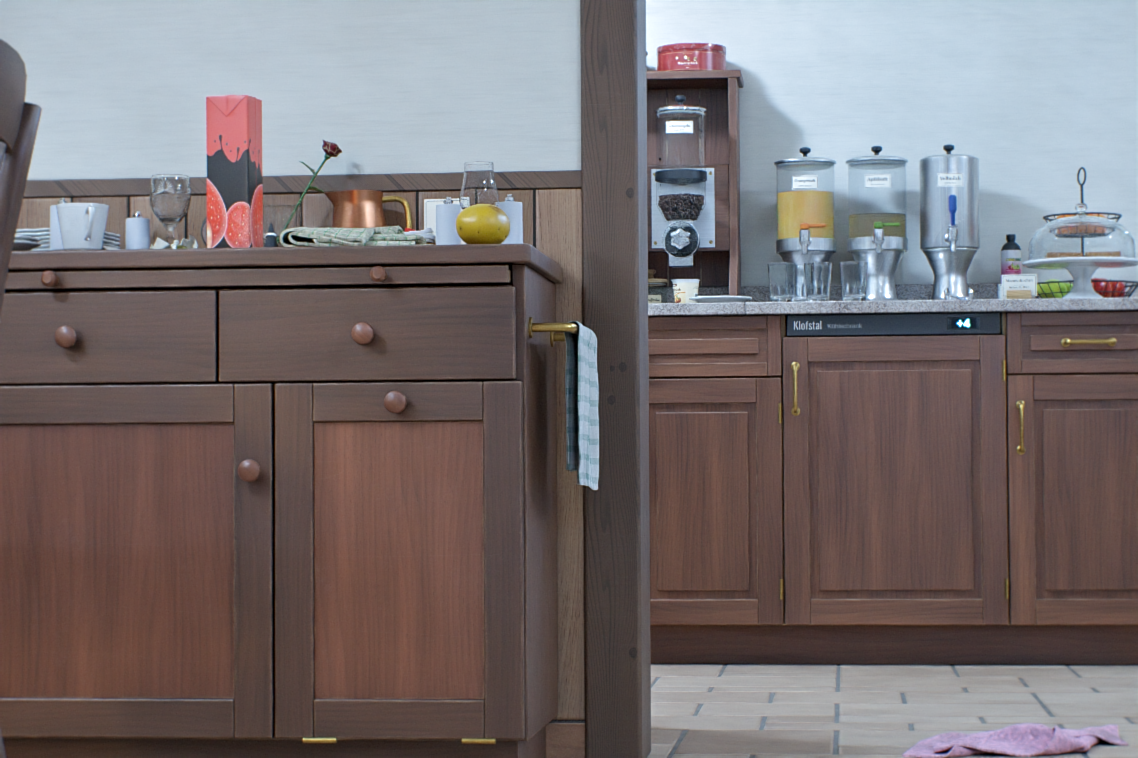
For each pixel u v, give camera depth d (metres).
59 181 4.396
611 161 4.295
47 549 3.932
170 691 3.904
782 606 6.449
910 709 5.262
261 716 3.881
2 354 3.943
